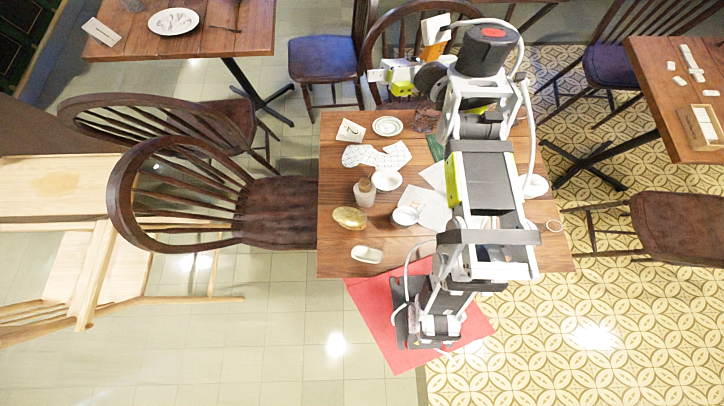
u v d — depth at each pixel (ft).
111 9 3.284
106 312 2.300
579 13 6.713
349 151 2.549
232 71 4.447
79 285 2.157
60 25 6.287
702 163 2.596
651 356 4.082
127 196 1.936
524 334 4.187
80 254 2.846
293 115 5.634
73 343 4.144
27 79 5.457
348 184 2.466
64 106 2.192
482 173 0.941
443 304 1.309
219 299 3.770
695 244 3.235
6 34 5.281
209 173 4.533
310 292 4.404
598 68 4.205
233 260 4.585
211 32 3.147
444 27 1.070
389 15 2.661
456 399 3.891
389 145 2.611
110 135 2.916
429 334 1.380
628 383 3.960
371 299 2.008
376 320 1.957
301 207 3.400
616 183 4.906
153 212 2.169
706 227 3.309
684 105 2.778
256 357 4.078
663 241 3.248
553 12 6.726
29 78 5.659
